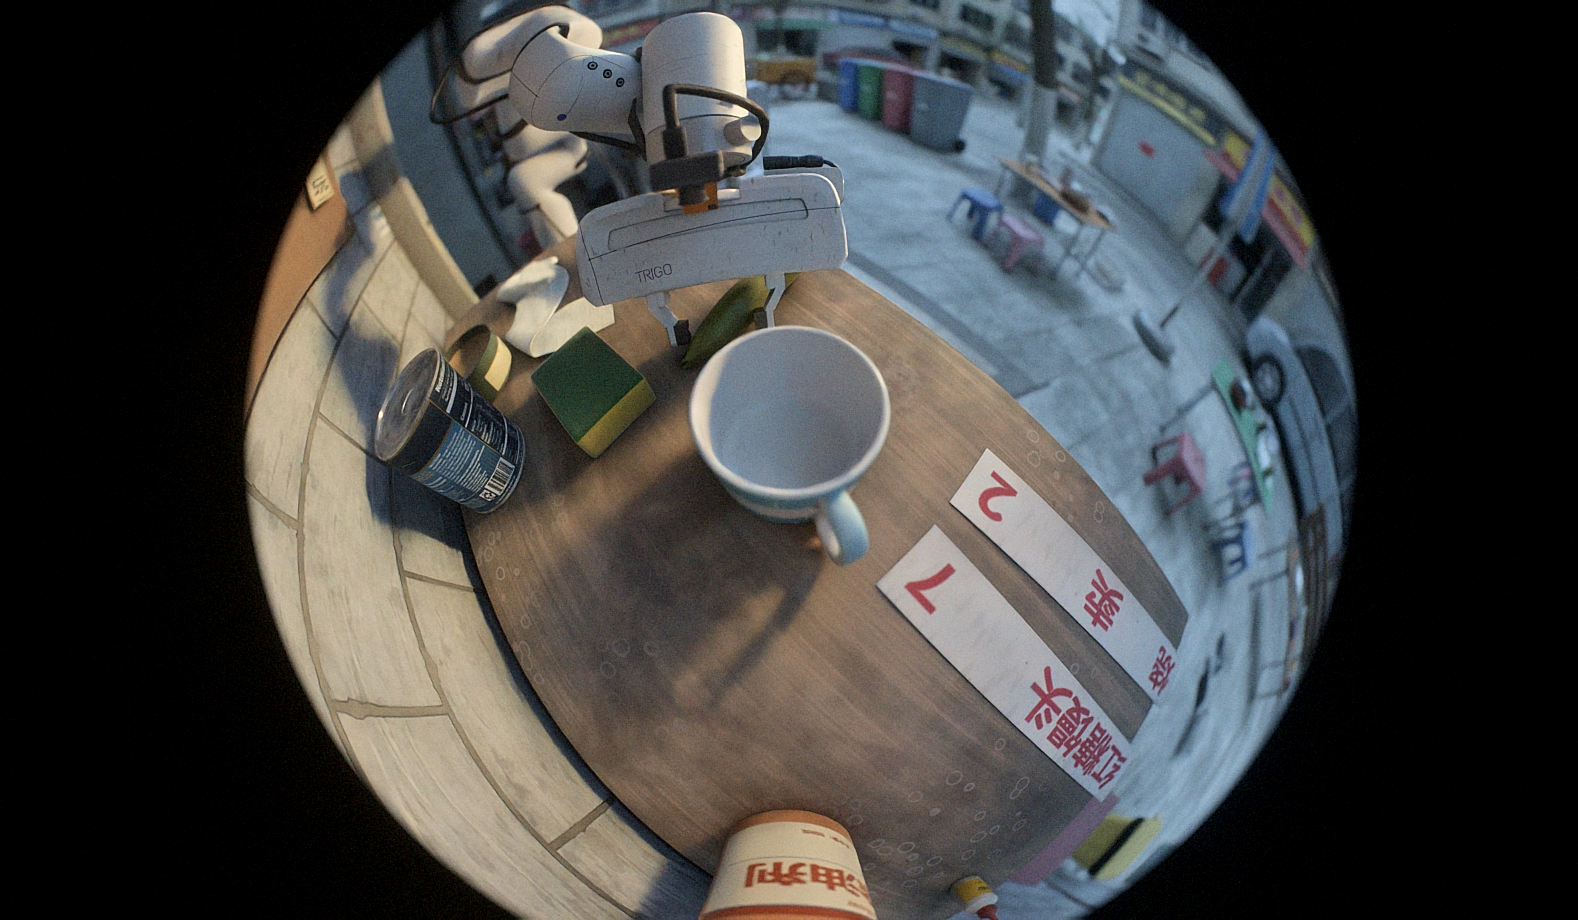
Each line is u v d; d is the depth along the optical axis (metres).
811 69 3.495
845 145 2.528
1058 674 0.159
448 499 0.213
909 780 0.136
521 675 0.166
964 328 1.385
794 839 0.092
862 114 3.271
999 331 1.393
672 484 0.223
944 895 0.066
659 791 0.127
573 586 0.188
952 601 0.190
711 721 0.156
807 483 0.220
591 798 0.113
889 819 0.120
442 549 0.169
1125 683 0.144
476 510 0.198
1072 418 1.198
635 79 0.138
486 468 0.183
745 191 0.195
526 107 0.107
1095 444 1.142
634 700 0.158
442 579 0.150
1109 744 0.118
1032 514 0.214
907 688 0.167
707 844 0.107
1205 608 0.727
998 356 1.322
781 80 3.546
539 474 0.222
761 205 0.205
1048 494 0.222
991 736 0.145
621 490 0.220
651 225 0.198
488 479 0.187
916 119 2.543
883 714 0.160
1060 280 1.665
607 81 0.121
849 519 0.152
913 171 2.267
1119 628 0.167
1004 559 0.202
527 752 0.107
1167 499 1.016
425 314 0.284
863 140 2.661
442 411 0.137
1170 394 1.312
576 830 0.075
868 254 1.604
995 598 0.189
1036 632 0.177
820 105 3.674
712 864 0.096
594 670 0.164
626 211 0.179
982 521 0.213
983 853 0.089
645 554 0.201
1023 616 0.183
